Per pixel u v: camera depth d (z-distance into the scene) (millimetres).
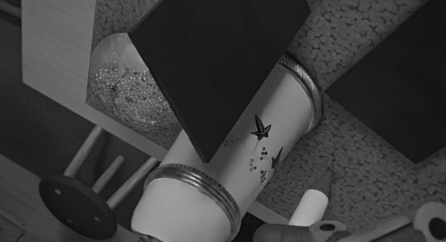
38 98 2236
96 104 533
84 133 2249
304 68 404
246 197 366
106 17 458
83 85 526
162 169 356
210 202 344
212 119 305
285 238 260
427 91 367
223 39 313
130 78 437
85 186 1880
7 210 2520
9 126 2455
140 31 271
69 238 2508
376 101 389
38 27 503
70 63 514
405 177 428
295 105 398
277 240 261
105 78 447
